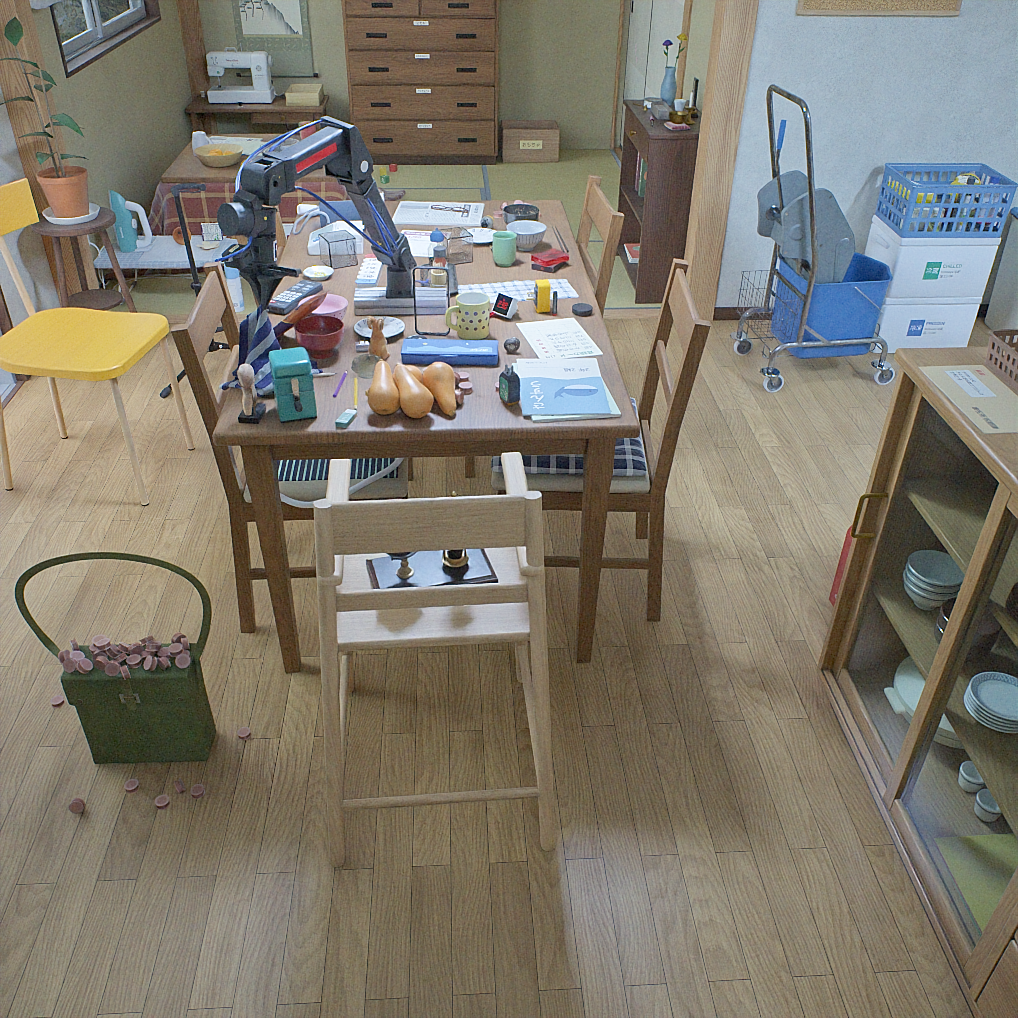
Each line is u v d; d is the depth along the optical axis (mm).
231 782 2031
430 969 1699
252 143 4811
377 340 2103
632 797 2015
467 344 2140
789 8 3400
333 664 1628
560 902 1811
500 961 1714
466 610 1711
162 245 4133
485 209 3031
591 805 1996
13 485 2952
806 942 1752
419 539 1537
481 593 1607
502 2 5838
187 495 2921
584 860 1887
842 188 3784
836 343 3457
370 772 2059
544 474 2249
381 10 5448
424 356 2105
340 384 2021
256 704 2216
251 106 5755
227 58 5683
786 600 2553
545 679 1690
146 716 1977
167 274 4374
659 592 2419
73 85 4044
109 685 1919
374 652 2365
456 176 5793
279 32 5848
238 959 1709
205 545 2715
